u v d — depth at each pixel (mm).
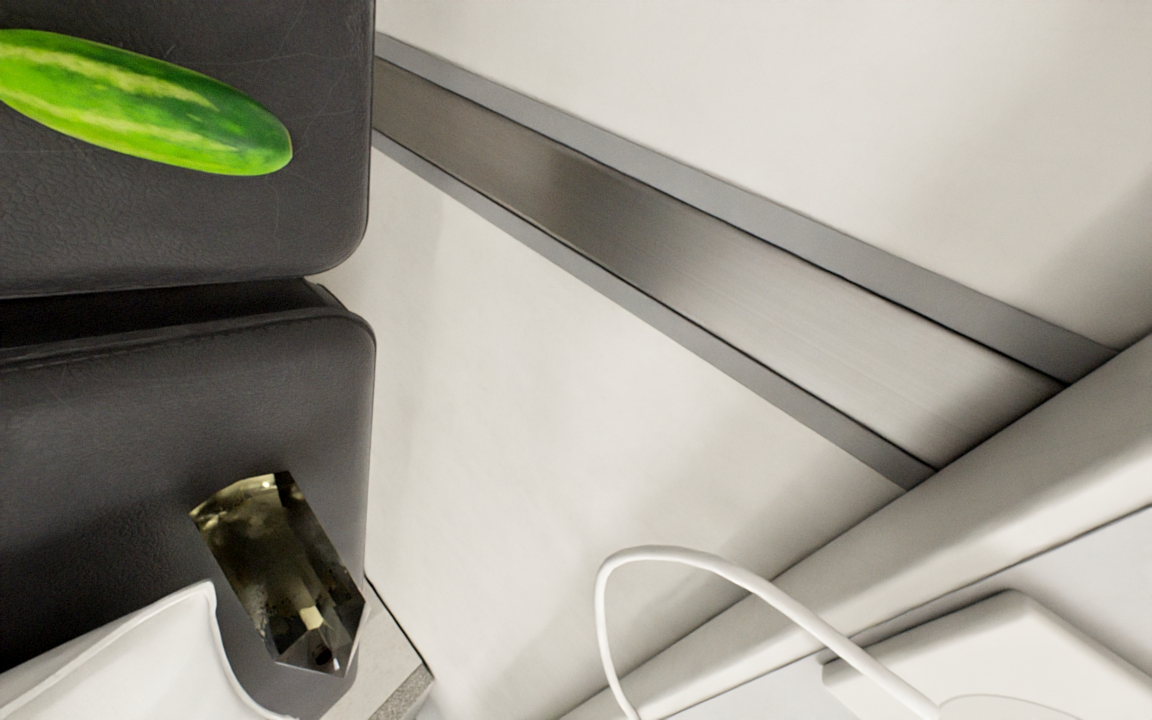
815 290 155
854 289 148
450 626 544
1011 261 124
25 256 94
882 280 143
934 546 123
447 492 421
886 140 133
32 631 137
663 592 265
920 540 130
